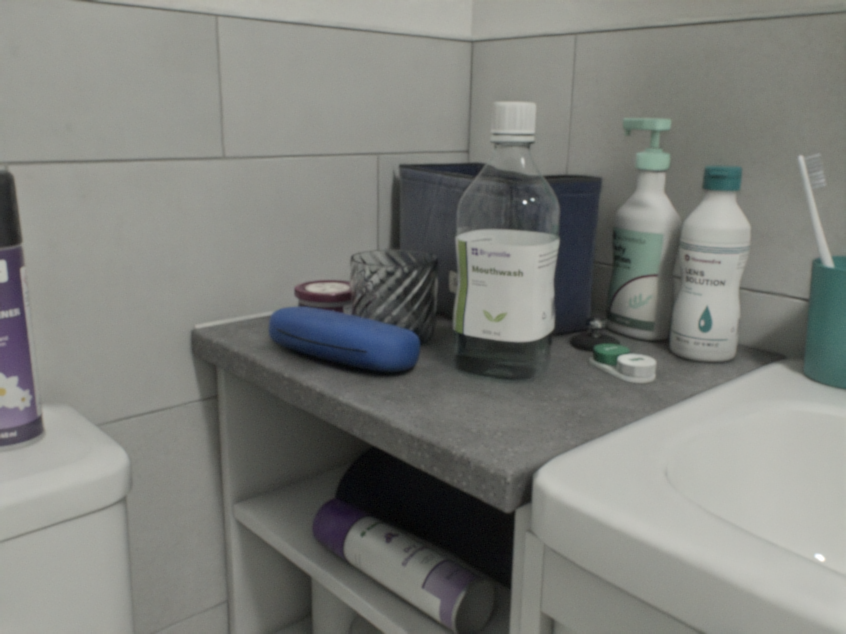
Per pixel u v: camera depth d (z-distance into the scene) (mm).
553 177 824
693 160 784
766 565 387
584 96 867
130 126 717
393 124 922
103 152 706
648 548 411
